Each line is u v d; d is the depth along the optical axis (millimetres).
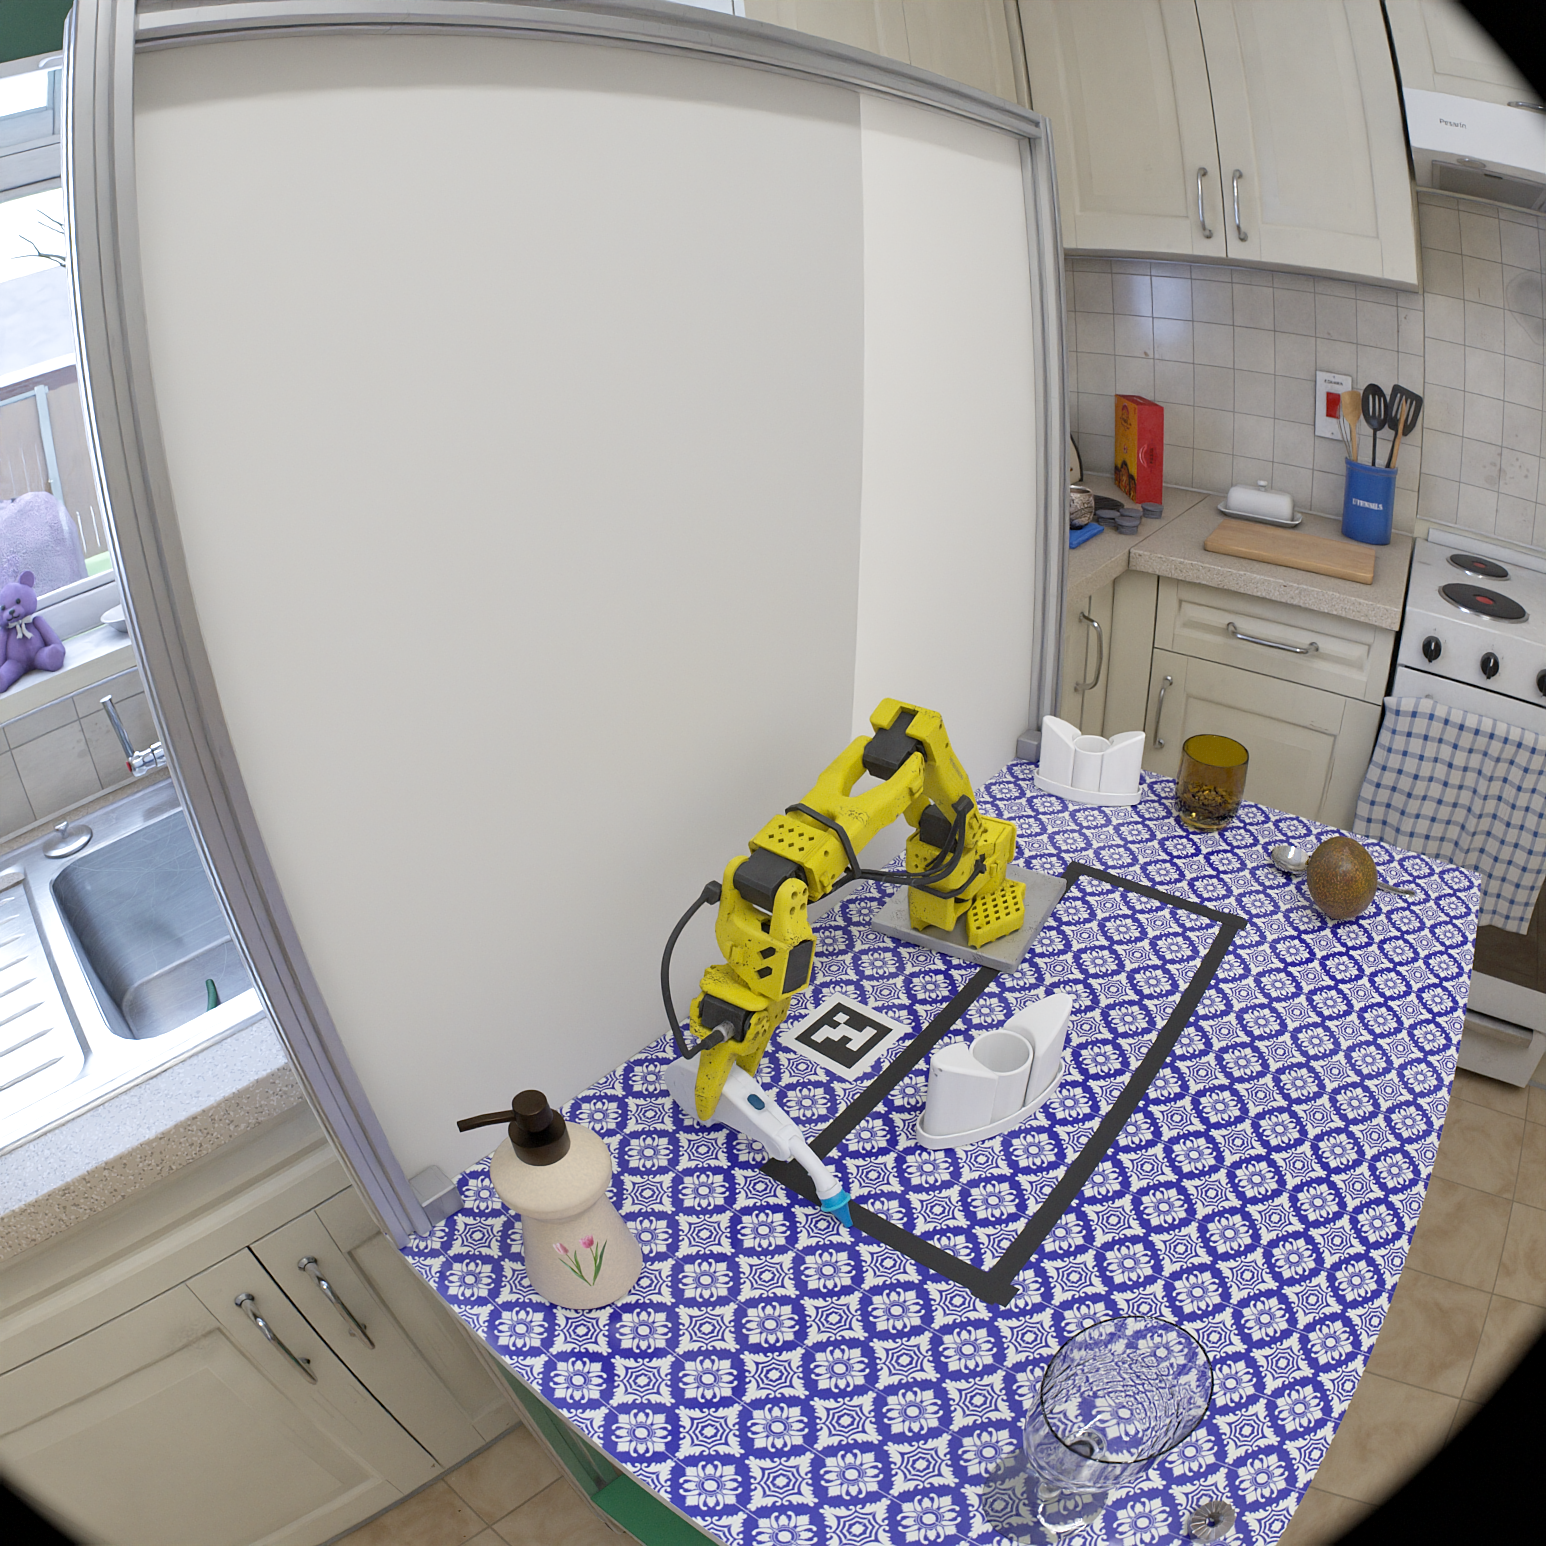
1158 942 758
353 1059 519
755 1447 398
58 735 918
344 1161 515
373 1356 736
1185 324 1778
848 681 794
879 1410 413
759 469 653
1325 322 1535
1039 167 810
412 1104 560
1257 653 1437
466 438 482
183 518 381
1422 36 879
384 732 491
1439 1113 498
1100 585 1439
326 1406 699
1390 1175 467
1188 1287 444
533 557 535
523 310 484
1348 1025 612
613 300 525
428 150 410
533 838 586
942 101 657
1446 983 618
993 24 1401
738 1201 572
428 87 396
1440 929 682
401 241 419
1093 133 1467
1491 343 1259
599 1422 419
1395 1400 775
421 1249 539
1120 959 747
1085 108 1450
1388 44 952
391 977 529
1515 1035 1152
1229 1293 430
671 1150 619
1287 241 1298
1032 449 952
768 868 577
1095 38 1353
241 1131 556
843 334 683
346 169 383
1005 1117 594
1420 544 1505
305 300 393
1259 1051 615
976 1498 346
